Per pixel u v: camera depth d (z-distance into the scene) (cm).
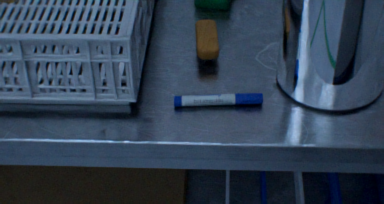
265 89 104.0
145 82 106.1
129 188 153.3
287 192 164.5
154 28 117.9
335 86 96.0
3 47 94.9
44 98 99.9
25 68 96.3
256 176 168.9
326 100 97.9
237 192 164.8
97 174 157.0
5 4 123.0
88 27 116.5
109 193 152.3
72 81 104.7
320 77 95.6
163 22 119.4
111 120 99.2
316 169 99.8
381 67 96.6
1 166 159.8
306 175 168.8
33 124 98.9
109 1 125.3
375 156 94.7
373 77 96.6
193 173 170.2
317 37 91.7
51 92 100.0
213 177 168.9
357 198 162.5
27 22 118.2
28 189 153.8
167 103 101.9
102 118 99.6
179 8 122.9
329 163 98.9
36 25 118.1
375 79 97.3
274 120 98.4
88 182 155.1
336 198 155.2
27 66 96.9
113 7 121.4
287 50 97.7
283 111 99.9
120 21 117.8
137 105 101.7
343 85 95.8
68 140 96.1
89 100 99.6
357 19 88.4
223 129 97.1
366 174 168.6
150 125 98.1
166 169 157.8
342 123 97.5
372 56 93.5
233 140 95.3
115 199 150.8
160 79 106.6
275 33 115.9
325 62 93.7
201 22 112.9
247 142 94.9
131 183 154.5
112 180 155.4
